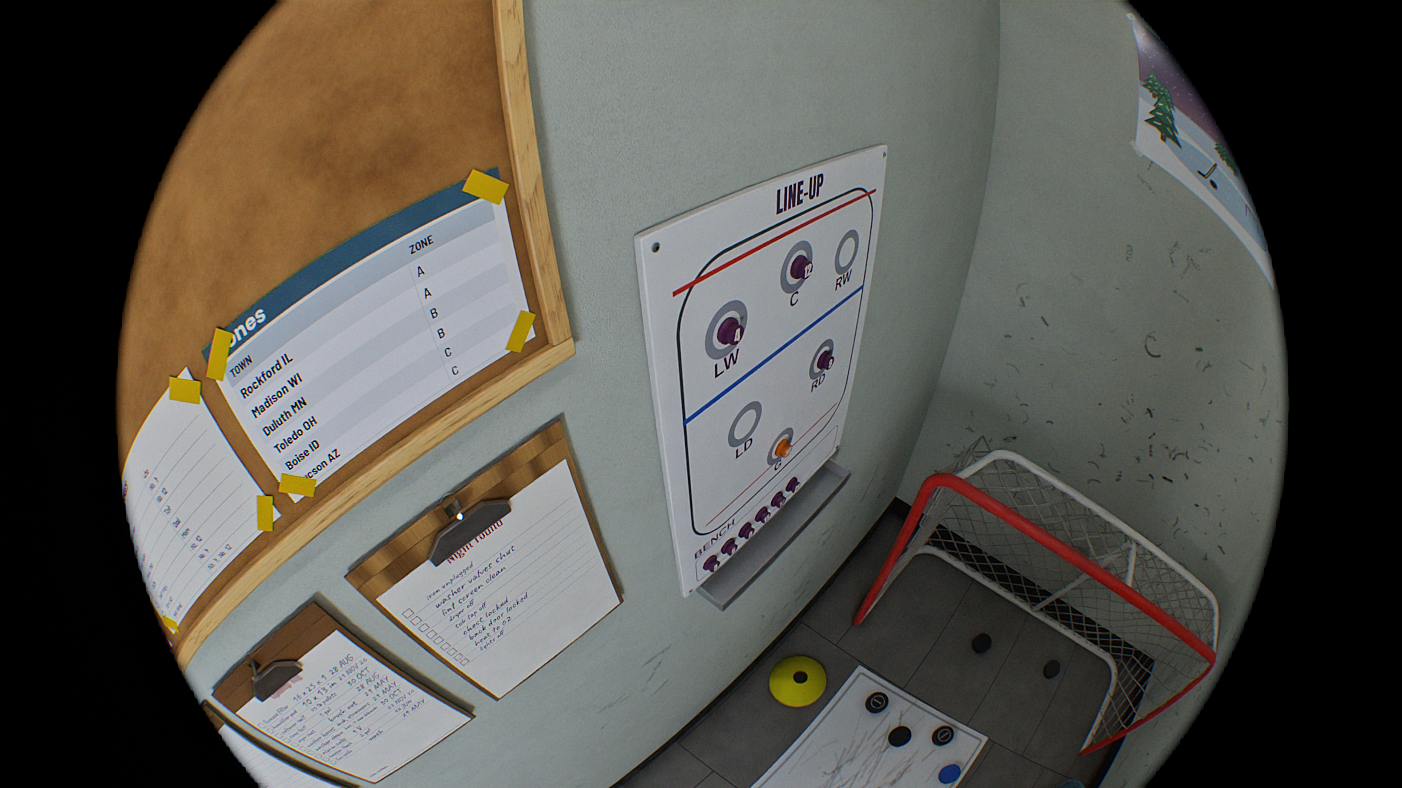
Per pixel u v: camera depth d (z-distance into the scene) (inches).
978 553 68.35
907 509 75.51
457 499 13.40
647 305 15.65
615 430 18.05
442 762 18.92
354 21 5.10
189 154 3.27
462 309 10.96
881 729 53.11
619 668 28.79
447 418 11.72
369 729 13.36
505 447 14.50
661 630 30.48
